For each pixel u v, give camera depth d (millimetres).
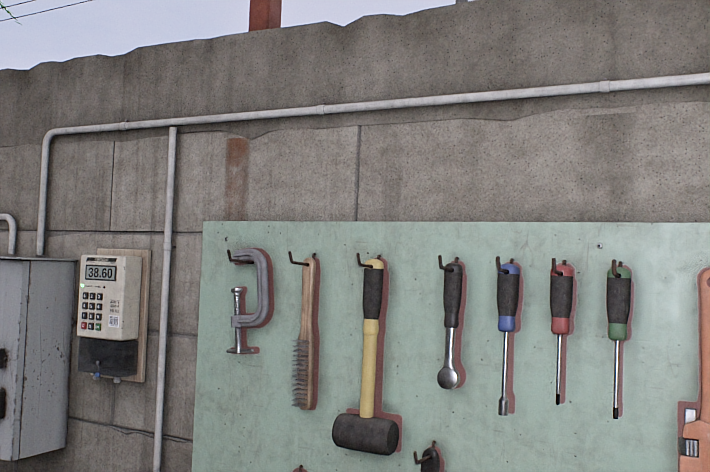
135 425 1454
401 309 1151
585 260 1021
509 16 1132
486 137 1139
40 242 1593
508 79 1125
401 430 1138
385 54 1232
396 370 1149
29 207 1645
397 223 1163
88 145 1566
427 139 1187
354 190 1248
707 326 916
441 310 1119
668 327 965
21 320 1434
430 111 1185
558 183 1082
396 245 1162
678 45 1013
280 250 1268
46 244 1608
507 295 1035
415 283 1142
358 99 1251
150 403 1438
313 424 1215
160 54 1480
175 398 1408
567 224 1036
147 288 1449
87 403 1520
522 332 1057
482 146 1142
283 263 1263
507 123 1124
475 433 1082
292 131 1315
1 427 1437
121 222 1504
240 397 1289
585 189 1062
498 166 1127
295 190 1304
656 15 1029
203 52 1424
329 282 1217
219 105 1398
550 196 1086
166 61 1471
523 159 1109
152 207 1466
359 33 1258
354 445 1115
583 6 1078
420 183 1188
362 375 1139
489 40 1144
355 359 1185
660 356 968
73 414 1538
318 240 1232
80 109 1582
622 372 989
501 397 1034
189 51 1442
